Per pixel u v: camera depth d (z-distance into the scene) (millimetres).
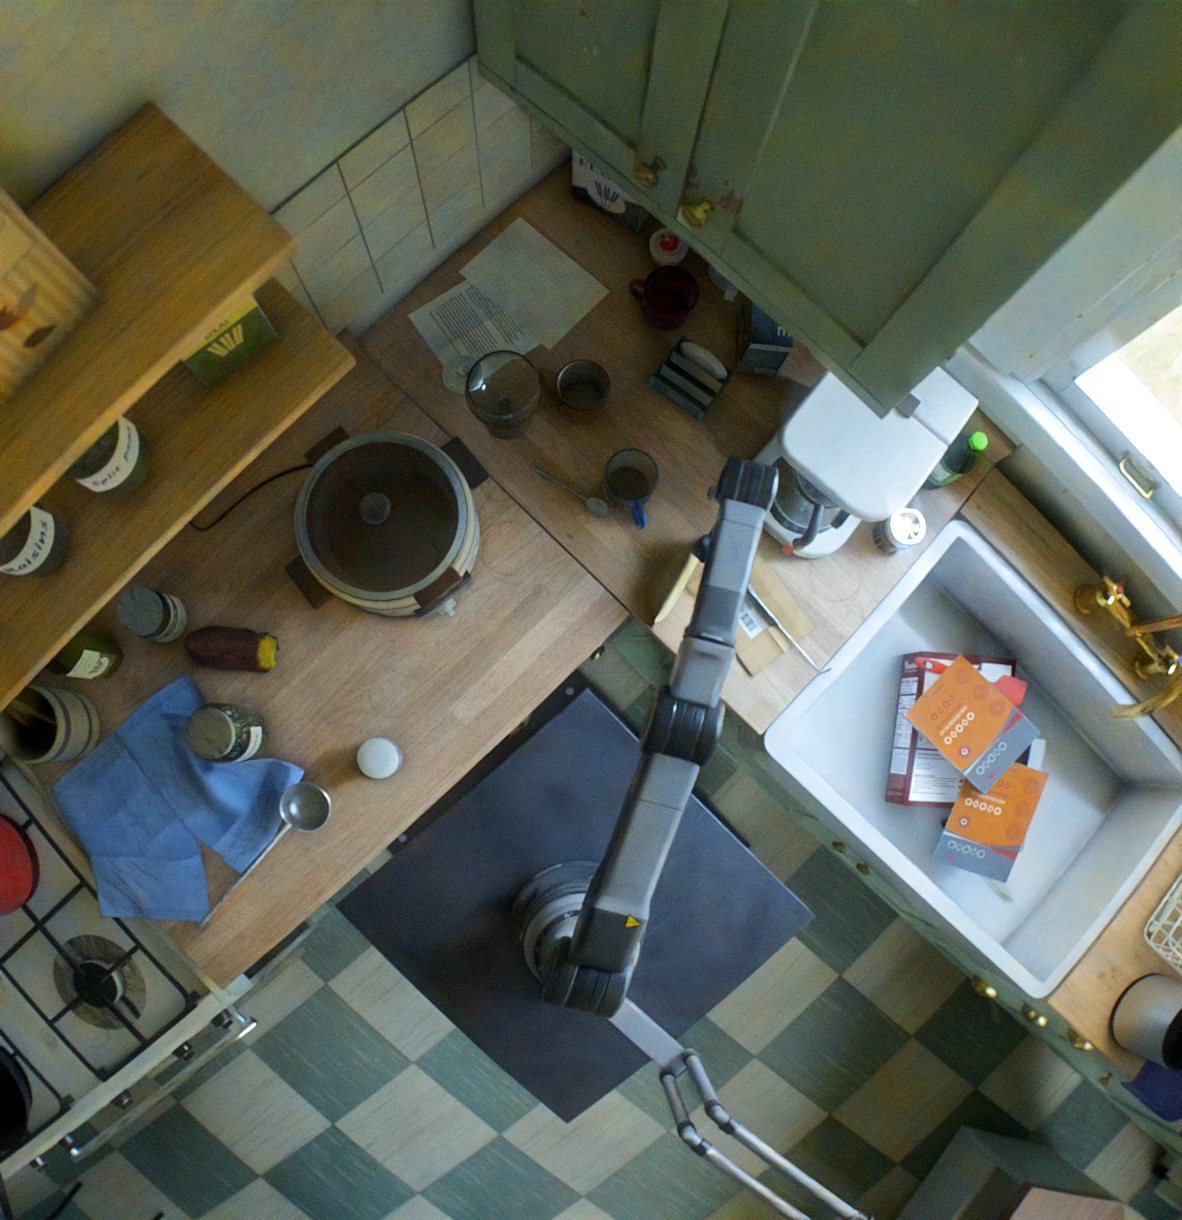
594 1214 2005
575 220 1699
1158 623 1358
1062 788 1666
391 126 1211
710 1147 938
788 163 903
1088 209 620
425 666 1507
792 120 844
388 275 1544
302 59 979
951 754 1549
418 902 1431
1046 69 565
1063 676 1602
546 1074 1354
